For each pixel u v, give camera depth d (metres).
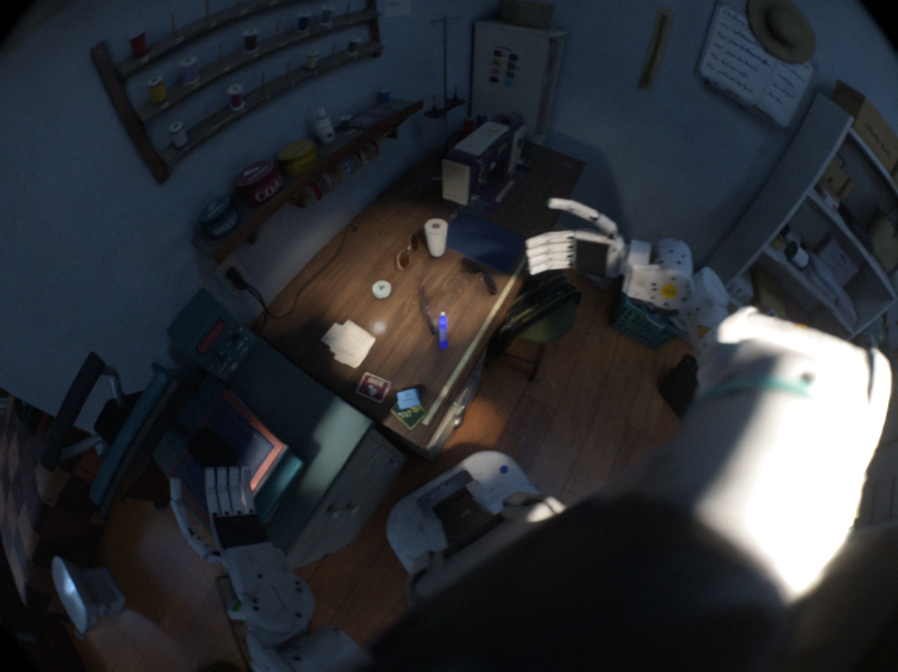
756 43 0.464
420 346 0.786
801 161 0.598
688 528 0.055
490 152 0.840
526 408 1.466
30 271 0.206
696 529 0.052
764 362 0.086
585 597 0.055
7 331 0.171
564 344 1.630
